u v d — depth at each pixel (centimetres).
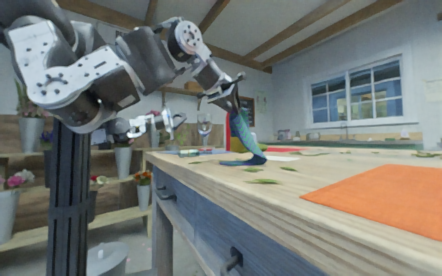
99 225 154.6
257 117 406.2
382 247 10.2
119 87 26.1
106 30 239.8
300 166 37.5
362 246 11.0
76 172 42.8
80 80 23.1
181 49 31.8
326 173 29.8
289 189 20.9
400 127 240.5
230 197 23.5
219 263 31.5
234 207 22.7
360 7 245.8
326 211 14.5
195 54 33.2
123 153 193.6
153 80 29.1
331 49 321.0
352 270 11.4
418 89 227.4
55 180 41.5
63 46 27.7
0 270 136.6
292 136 385.3
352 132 289.1
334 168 34.5
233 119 42.7
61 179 41.9
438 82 213.1
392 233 11.1
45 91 21.4
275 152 75.1
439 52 213.3
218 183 26.3
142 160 224.8
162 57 30.1
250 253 24.5
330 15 261.0
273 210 17.1
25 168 188.7
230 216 28.9
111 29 243.4
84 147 45.5
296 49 337.0
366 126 273.7
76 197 42.5
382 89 409.6
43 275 130.8
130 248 161.9
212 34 304.2
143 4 234.6
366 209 14.6
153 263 80.2
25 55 24.6
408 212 13.9
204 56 33.5
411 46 232.9
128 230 194.3
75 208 42.2
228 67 363.5
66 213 41.6
